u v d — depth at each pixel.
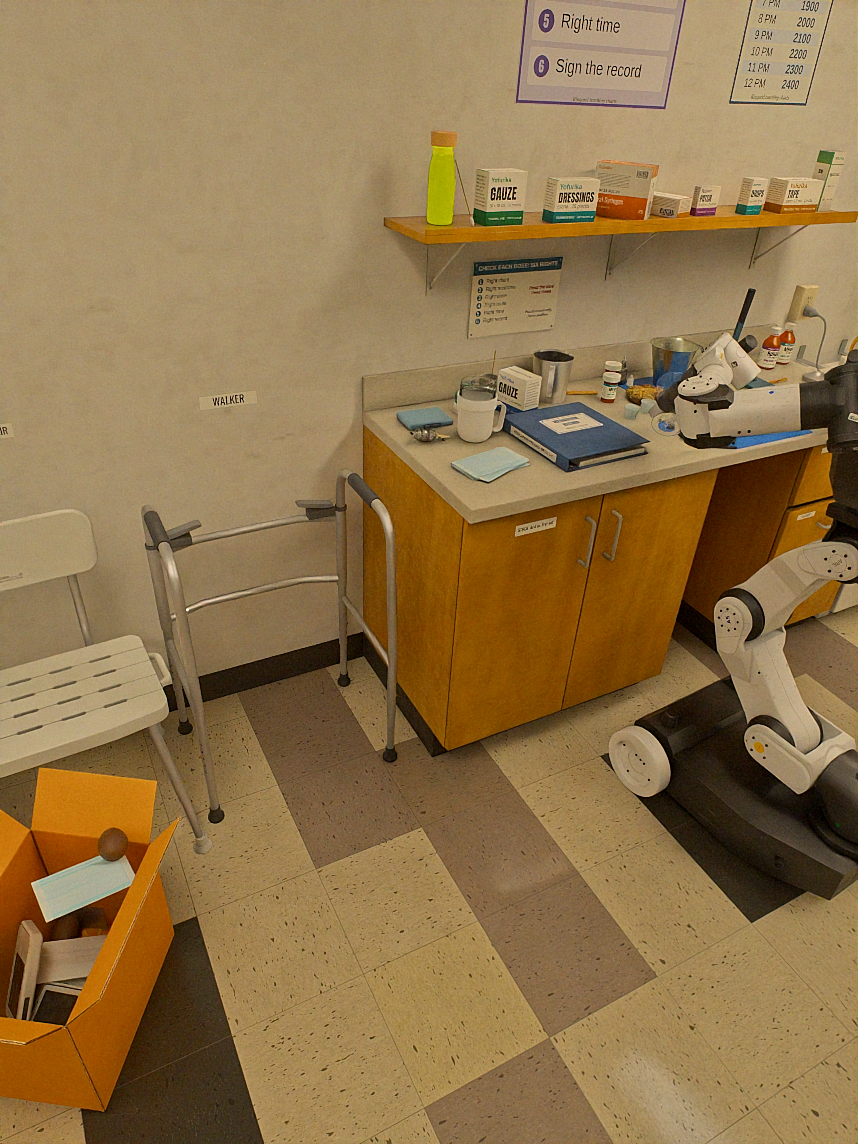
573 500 1.865
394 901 1.912
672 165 2.232
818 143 2.439
